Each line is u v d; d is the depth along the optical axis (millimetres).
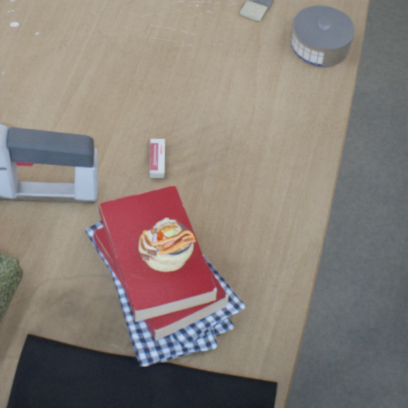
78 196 1356
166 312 1199
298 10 1642
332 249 2077
